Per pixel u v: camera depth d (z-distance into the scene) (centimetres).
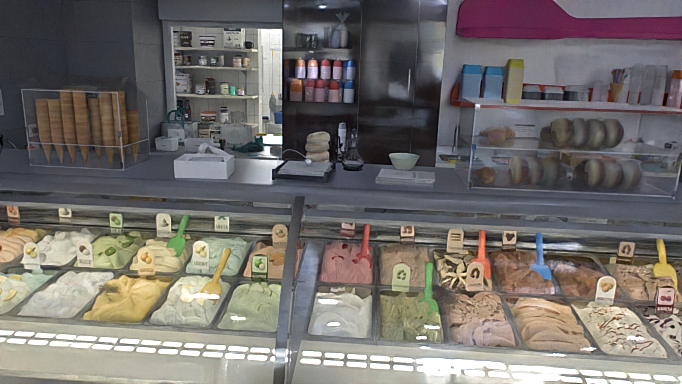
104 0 380.4
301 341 172.3
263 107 1029.2
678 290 208.0
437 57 371.7
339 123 422.5
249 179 177.5
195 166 175.9
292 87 389.2
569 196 167.0
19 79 342.1
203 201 275.3
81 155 210.7
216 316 184.4
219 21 432.0
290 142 426.3
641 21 406.2
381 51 373.7
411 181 173.7
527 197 165.0
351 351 167.9
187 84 621.6
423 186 173.8
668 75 418.9
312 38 432.0
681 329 177.1
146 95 412.4
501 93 414.3
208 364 160.4
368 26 370.2
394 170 186.9
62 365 158.5
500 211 164.5
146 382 152.0
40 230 251.7
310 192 168.1
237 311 186.5
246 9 419.3
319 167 183.4
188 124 434.3
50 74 374.5
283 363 142.4
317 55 435.1
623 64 419.5
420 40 369.8
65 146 394.4
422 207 166.2
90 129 197.0
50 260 222.4
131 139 195.8
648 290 202.4
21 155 207.1
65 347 166.7
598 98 423.1
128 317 180.4
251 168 195.4
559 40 418.8
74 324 178.7
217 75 636.8
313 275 214.4
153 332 175.3
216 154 188.4
